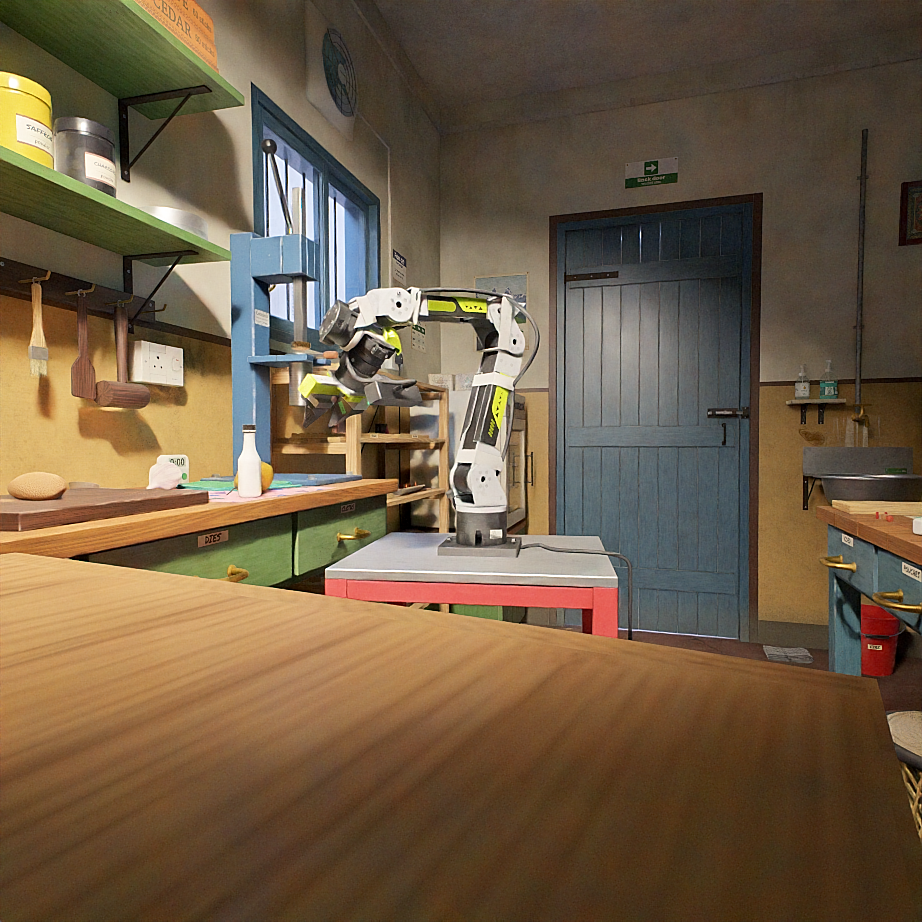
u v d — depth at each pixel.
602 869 0.104
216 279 1.662
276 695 0.175
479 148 3.367
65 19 1.117
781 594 3.006
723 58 3.007
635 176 3.148
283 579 1.159
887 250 2.861
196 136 1.594
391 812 0.120
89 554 0.762
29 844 0.113
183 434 1.546
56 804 0.124
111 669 0.196
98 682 0.186
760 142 2.994
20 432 1.154
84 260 1.281
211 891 0.100
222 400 1.685
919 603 0.940
